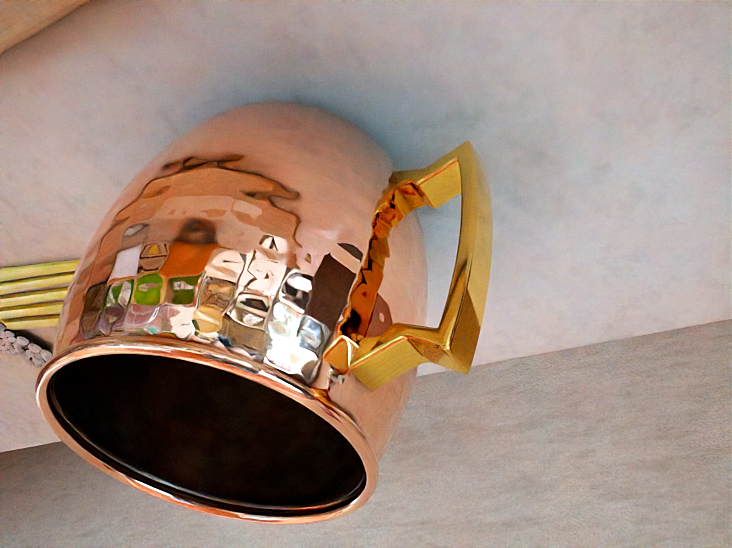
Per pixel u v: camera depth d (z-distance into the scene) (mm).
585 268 232
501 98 190
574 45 175
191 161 166
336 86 196
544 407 417
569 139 195
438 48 182
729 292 228
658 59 173
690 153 192
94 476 619
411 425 463
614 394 398
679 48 170
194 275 144
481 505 398
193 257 146
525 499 386
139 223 156
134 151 229
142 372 211
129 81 208
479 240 157
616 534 348
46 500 635
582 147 197
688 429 362
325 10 180
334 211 160
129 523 553
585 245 224
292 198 158
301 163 166
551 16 170
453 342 139
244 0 182
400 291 167
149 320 142
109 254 155
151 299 143
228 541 484
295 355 143
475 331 147
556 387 421
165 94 210
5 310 314
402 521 419
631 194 206
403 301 167
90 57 205
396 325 149
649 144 192
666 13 165
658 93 180
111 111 218
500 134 198
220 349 137
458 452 429
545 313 252
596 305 244
